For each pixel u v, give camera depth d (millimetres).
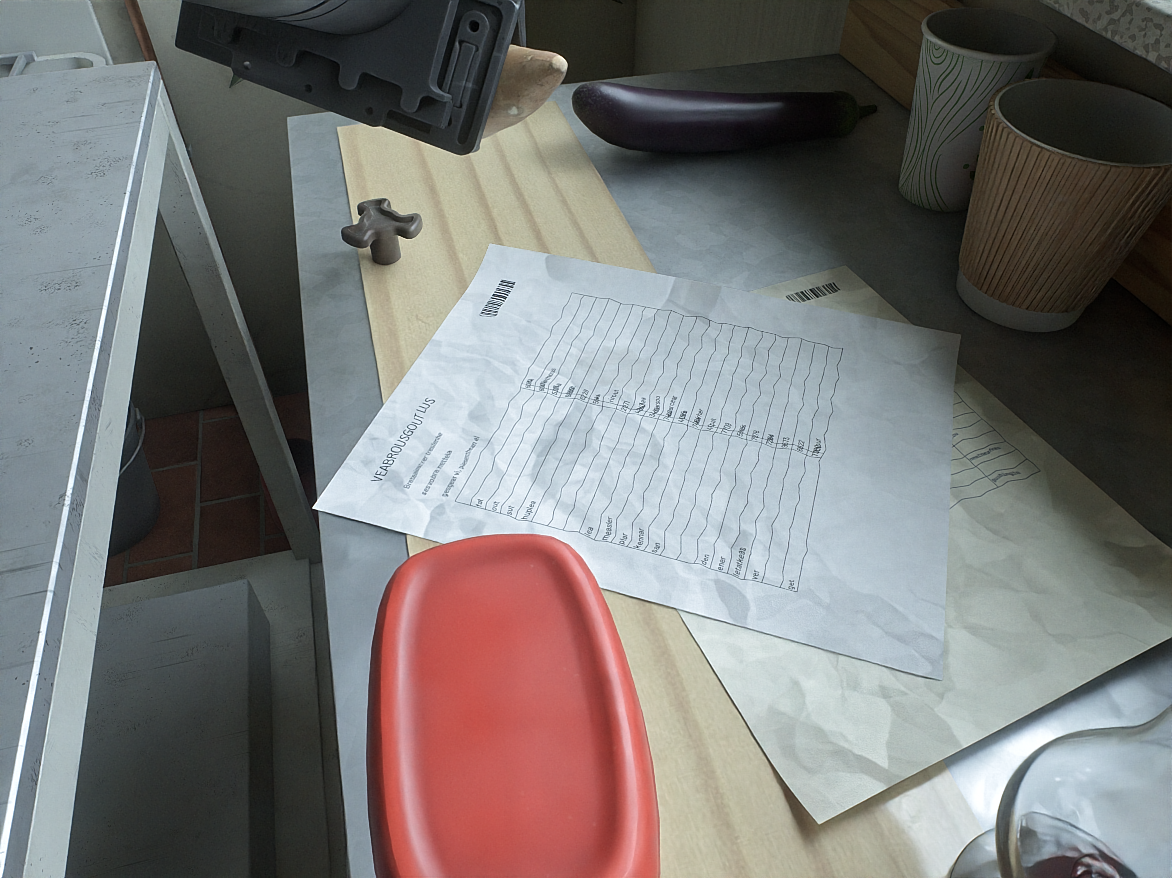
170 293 1415
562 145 638
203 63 1185
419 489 399
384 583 365
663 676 333
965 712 316
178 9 1131
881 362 463
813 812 289
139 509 1345
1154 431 430
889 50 691
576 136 648
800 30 852
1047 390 451
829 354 468
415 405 439
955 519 387
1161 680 333
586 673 153
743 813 296
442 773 140
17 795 291
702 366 460
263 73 266
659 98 597
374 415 437
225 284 854
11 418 418
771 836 291
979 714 314
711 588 360
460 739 144
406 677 152
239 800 841
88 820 826
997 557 370
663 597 357
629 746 143
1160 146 447
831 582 363
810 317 481
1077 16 413
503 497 396
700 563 369
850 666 335
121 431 473
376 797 138
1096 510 391
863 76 731
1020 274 460
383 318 491
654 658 339
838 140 648
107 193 569
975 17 545
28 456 400
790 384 452
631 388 448
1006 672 329
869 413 436
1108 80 517
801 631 346
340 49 257
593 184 598
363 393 448
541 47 1299
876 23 701
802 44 853
